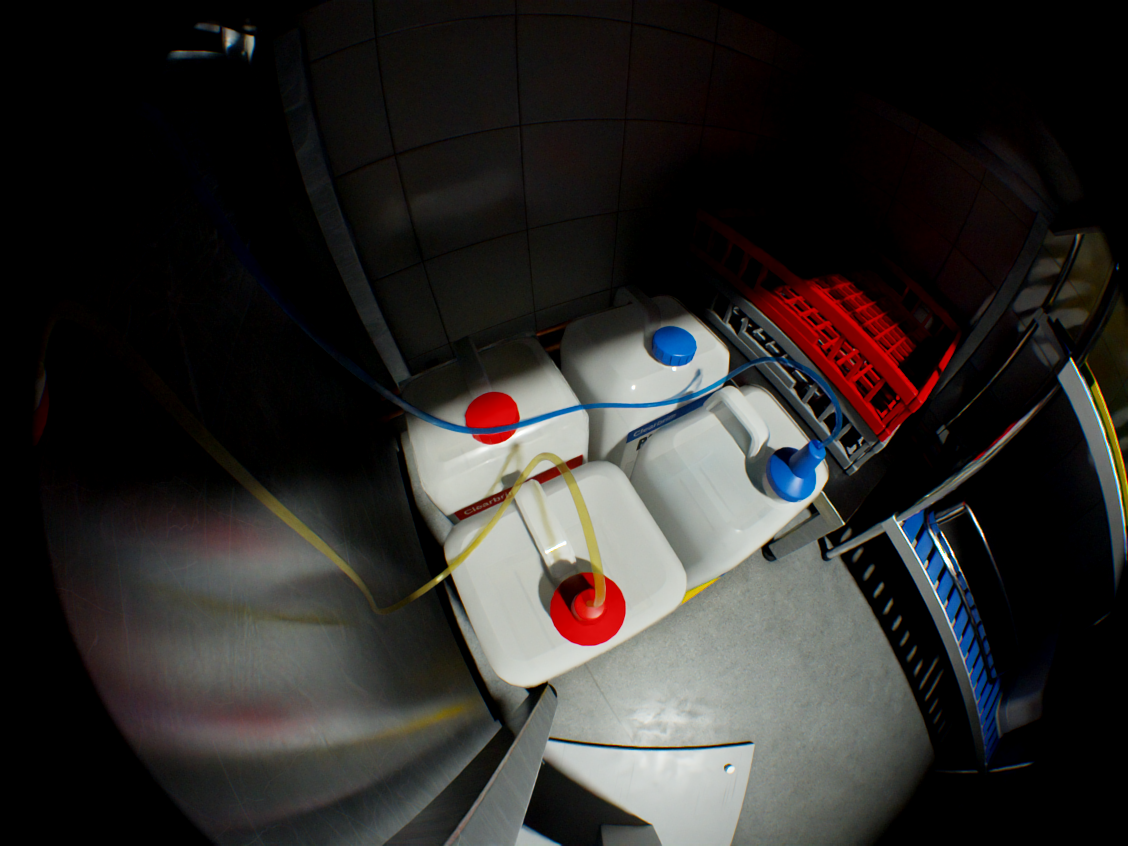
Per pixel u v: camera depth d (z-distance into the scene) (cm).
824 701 45.5
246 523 14.3
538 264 64.6
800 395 52.3
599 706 49.3
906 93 24.4
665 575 30.2
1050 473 24.7
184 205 8.5
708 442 38.2
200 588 8.0
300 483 23.5
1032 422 15.8
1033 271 19.7
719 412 40.6
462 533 32.2
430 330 63.4
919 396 30.4
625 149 51.2
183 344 10.7
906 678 43.3
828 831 23.4
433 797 14.6
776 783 36.3
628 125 47.1
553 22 26.5
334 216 32.1
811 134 54.9
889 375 33.8
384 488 46.6
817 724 42.7
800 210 63.0
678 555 40.7
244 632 9.8
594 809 36.0
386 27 17.4
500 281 63.4
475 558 30.6
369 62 20.9
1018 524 28.6
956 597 32.7
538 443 39.0
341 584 23.3
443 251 52.3
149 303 6.9
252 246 20.7
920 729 32.9
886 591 57.2
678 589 30.2
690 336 43.8
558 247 63.5
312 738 9.5
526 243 59.4
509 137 41.4
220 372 15.0
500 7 21.7
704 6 26.6
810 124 53.1
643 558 31.1
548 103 38.8
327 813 5.7
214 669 6.2
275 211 26.1
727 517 33.3
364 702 16.6
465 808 8.7
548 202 54.5
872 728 38.4
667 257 79.2
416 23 19.1
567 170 50.7
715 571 34.8
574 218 59.7
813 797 31.6
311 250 38.0
